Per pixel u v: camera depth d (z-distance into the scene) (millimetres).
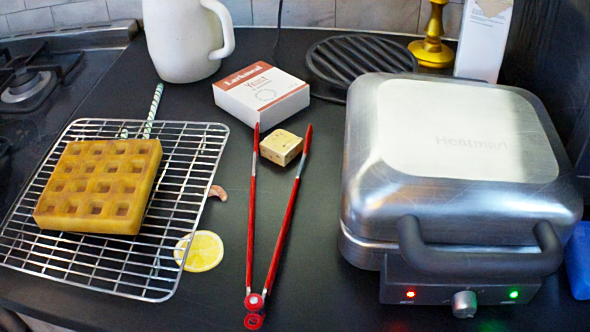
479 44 524
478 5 490
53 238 437
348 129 428
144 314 394
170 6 587
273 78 623
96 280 420
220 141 580
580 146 412
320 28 814
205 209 494
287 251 451
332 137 582
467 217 347
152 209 494
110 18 838
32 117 664
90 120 601
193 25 615
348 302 406
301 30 814
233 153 562
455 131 402
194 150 568
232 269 435
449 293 367
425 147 386
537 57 534
